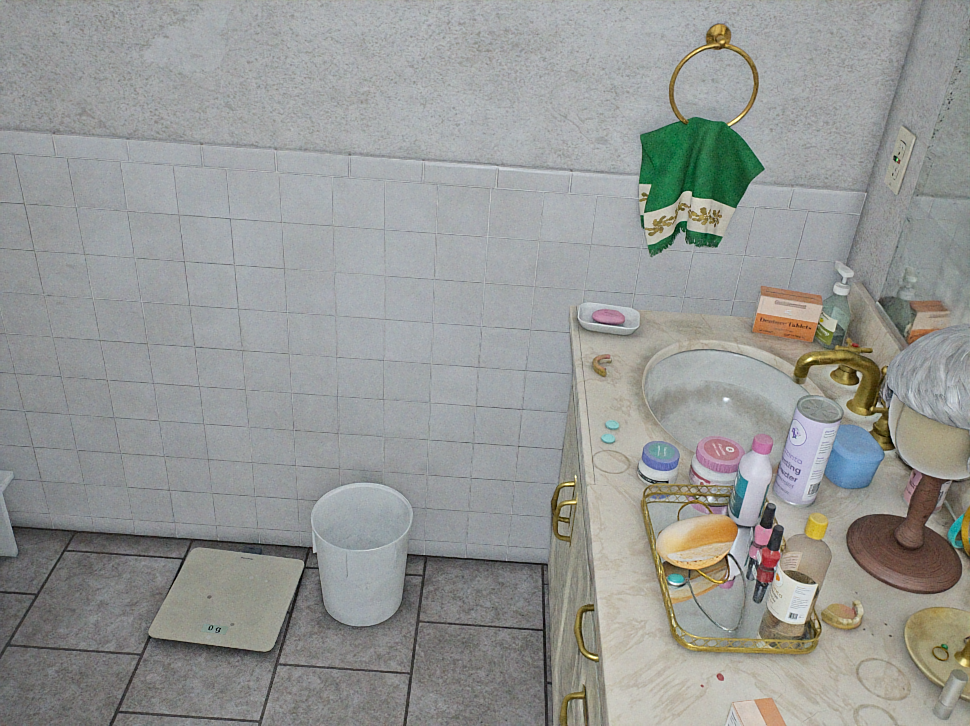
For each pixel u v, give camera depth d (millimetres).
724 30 1730
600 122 1839
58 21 1772
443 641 2214
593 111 1828
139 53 1799
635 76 1790
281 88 1825
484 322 2077
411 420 2226
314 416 2229
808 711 1093
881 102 1800
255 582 2305
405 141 1873
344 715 2022
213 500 2383
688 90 1800
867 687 1129
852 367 1605
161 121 1869
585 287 2022
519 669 2157
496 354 2120
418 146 1878
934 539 1338
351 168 1897
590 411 1599
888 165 1794
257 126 1867
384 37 1767
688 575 1252
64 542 2414
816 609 1234
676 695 1101
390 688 2089
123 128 1879
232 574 2323
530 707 2069
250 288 2052
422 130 1860
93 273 2046
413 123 1853
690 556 1242
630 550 1309
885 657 1171
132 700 2021
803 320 1838
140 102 1850
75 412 2248
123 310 2093
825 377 1745
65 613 2215
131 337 2130
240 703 2032
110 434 2279
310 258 2008
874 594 1265
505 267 2004
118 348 2147
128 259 2024
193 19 1762
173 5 1750
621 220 1937
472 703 2069
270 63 1800
